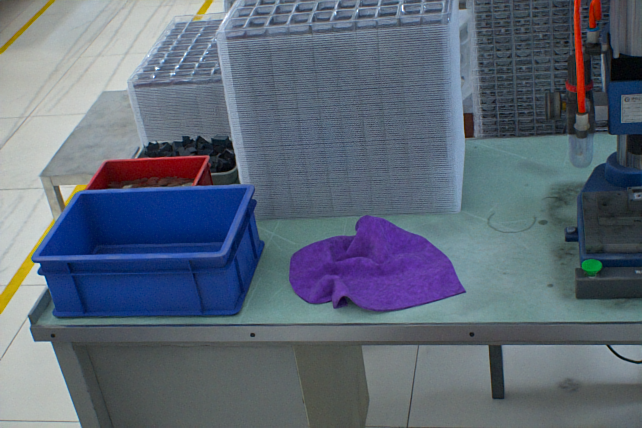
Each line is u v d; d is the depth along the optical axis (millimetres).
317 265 1753
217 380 1807
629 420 2384
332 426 2016
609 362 2558
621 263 1577
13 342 2992
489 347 2421
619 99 1485
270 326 1643
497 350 2422
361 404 2327
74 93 4477
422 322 1597
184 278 1657
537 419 2429
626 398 2445
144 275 1668
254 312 1681
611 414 2408
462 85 3990
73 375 1802
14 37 5190
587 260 1571
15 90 4602
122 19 5185
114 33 5033
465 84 3621
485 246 1744
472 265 1704
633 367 2530
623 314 1544
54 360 2892
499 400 2501
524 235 1755
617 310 1553
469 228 1797
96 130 2662
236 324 1660
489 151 2014
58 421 2673
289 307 1679
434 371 2624
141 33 4979
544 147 1996
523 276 1658
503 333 1570
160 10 5217
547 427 2403
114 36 4997
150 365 1815
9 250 3435
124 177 2008
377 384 2613
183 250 1855
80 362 1789
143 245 1885
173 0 5317
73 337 1730
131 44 4874
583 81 1434
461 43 3532
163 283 1670
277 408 1820
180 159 1963
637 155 1574
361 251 1753
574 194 1840
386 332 1608
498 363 2443
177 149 2096
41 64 4824
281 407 1817
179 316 1702
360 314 1636
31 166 3939
